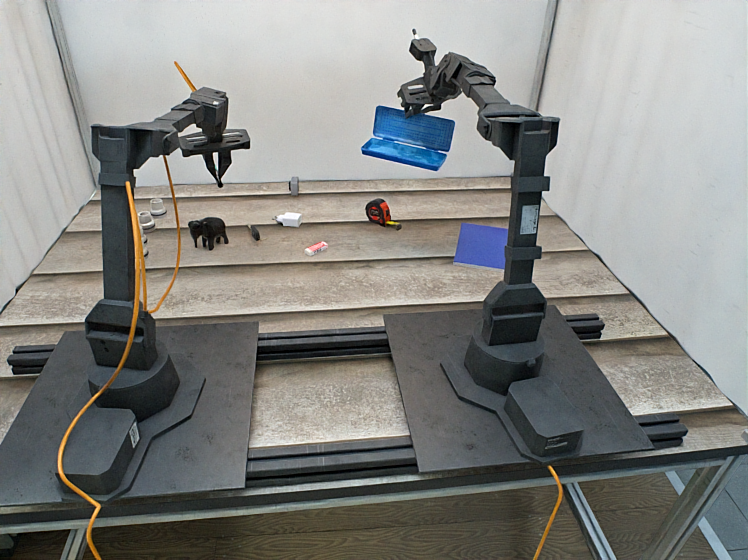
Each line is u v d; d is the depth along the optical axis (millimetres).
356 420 881
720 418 899
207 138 1111
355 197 1645
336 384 951
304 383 951
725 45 915
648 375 989
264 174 1716
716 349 975
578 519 1423
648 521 1625
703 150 984
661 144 1098
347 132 1674
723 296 946
